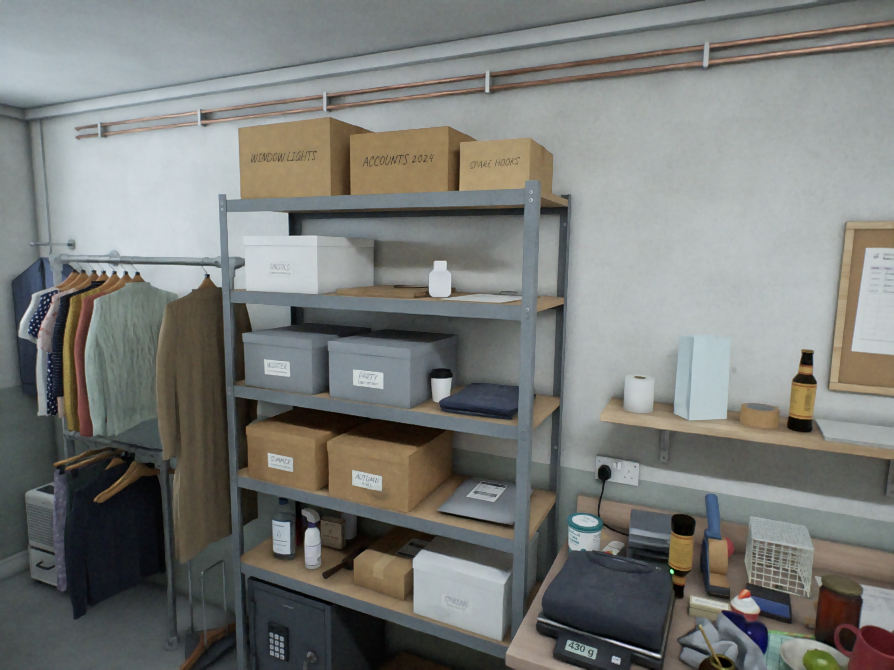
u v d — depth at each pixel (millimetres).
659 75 1793
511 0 1707
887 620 1501
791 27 1633
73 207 3090
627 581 1490
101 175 2963
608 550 1804
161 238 2829
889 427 1618
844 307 1644
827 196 1644
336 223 2376
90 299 2381
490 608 1819
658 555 1651
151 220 2844
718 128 1741
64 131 3048
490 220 2088
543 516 1916
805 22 1618
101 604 2985
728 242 1766
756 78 1684
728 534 1846
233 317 2279
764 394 1773
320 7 1773
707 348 1676
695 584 1656
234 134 2553
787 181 1681
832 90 1610
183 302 2212
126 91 2739
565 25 1860
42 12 1836
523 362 1656
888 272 1595
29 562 3321
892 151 1569
